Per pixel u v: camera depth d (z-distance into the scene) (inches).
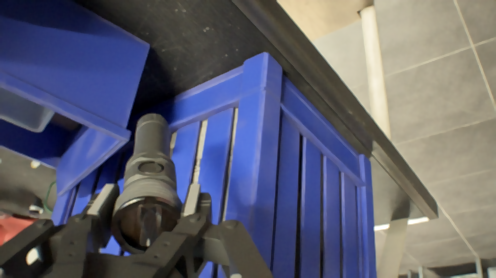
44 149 25.34
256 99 17.60
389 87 66.34
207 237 7.88
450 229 114.32
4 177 34.59
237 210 15.28
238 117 17.78
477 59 58.84
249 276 6.49
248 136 16.82
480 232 114.75
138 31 18.74
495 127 72.20
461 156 81.53
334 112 22.66
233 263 6.93
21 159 31.18
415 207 31.80
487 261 136.80
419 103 68.91
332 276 19.03
